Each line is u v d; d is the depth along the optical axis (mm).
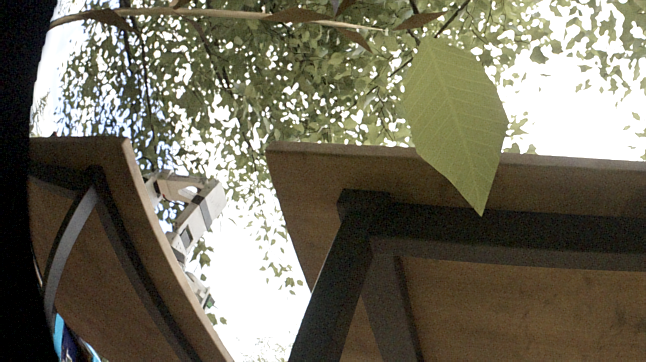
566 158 384
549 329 483
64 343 4188
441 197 389
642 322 478
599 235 380
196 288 592
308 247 424
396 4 4884
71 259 484
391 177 378
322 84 6538
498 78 4179
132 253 434
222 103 3817
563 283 444
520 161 377
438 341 499
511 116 8601
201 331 531
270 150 364
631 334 489
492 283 445
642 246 374
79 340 4828
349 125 4306
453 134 230
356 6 6279
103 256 461
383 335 464
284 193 387
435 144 234
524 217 390
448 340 497
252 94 3508
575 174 377
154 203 683
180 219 624
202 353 568
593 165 380
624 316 472
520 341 495
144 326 554
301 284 6288
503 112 235
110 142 353
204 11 71
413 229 368
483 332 487
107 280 495
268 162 369
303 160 368
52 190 339
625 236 381
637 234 384
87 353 5210
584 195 388
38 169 340
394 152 374
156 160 3835
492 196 389
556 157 384
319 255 429
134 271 439
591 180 380
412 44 3989
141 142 3814
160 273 465
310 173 376
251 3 3893
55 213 420
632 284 446
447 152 232
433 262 431
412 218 378
